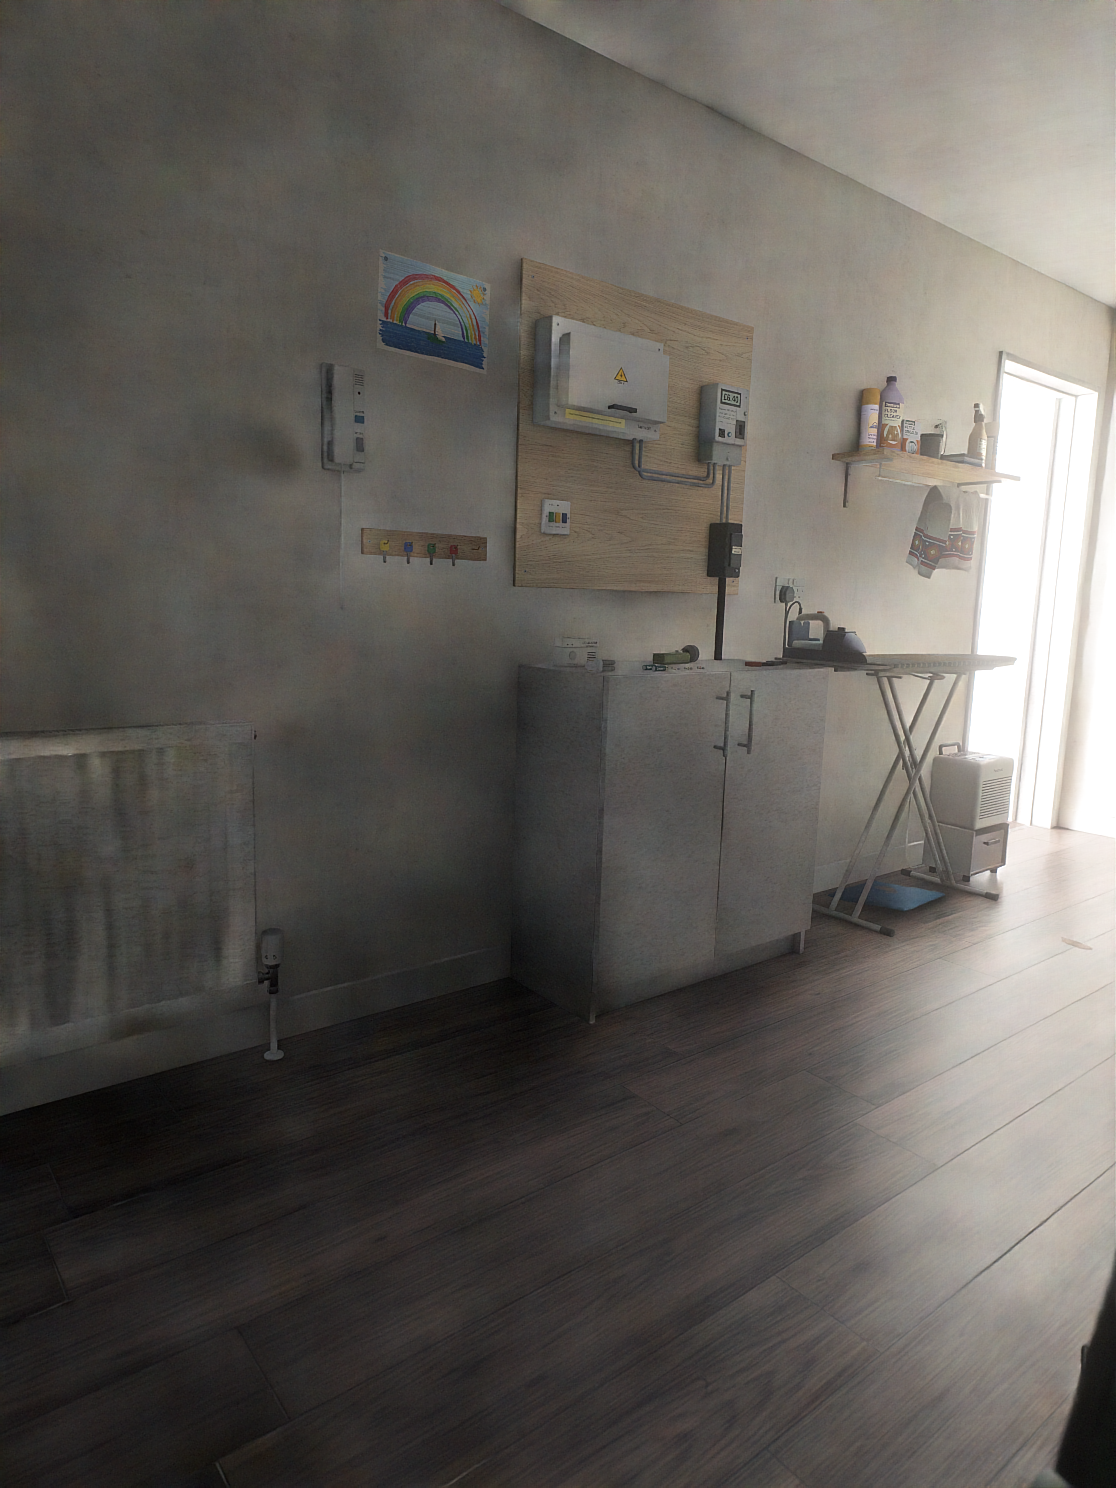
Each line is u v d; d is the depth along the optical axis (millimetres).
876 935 3012
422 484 2245
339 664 2175
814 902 3324
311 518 2088
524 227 2323
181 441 1899
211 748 1925
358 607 2186
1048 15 2180
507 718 2490
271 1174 1692
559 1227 1575
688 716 2369
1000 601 4616
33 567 1768
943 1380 1288
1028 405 4452
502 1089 2006
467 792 2443
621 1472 1138
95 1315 1355
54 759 1747
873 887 3423
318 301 2033
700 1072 2105
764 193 2816
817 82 2492
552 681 2355
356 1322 1357
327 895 2235
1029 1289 1465
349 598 2169
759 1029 2325
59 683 1822
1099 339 4228
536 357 2368
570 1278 1458
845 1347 1340
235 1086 1985
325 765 2188
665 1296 1427
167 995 1935
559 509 2472
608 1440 1180
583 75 2370
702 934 2514
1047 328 3936
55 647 1809
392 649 2254
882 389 3298
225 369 1933
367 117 2045
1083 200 3156
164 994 1933
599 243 2469
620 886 2302
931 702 3768
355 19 2001
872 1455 1171
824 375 3096
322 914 2234
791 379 3000
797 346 2996
